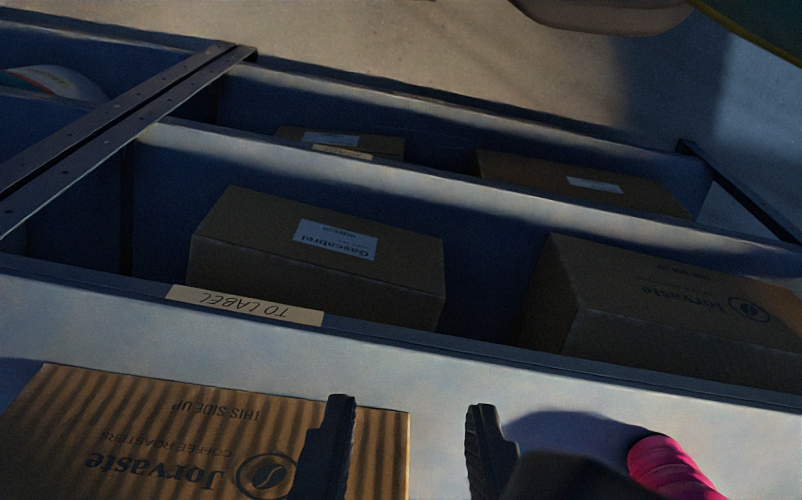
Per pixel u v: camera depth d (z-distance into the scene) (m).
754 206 1.118
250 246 0.731
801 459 0.545
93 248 0.903
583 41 1.298
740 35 0.160
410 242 0.856
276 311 0.500
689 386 0.529
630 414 0.521
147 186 0.860
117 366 0.502
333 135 1.196
